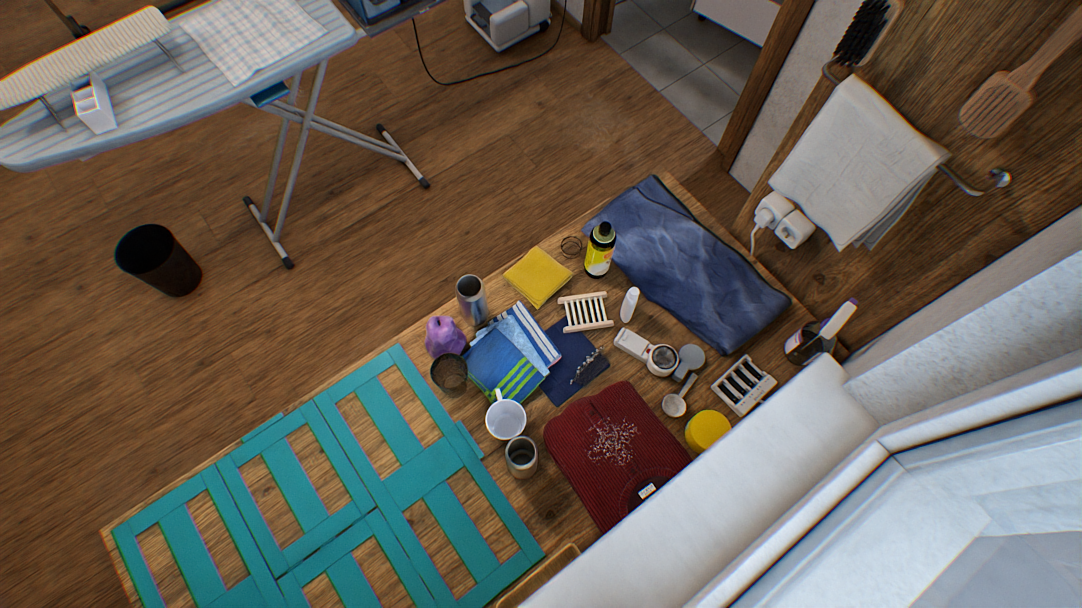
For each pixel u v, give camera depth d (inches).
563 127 111.01
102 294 96.47
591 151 108.84
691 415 54.34
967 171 38.69
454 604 47.80
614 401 52.75
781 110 89.07
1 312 95.05
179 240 100.62
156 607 47.53
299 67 70.79
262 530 49.91
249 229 101.60
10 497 83.75
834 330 48.71
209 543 49.63
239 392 90.12
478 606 47.76
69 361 91.86
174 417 88.50
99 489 84.29
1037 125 33.83
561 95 114.12
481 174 106.58
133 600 47.87
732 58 118.33
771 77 86.42
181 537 49.64
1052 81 32.05
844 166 42.64
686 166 107.67
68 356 92.18
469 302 52.21
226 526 50.06
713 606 33.30
